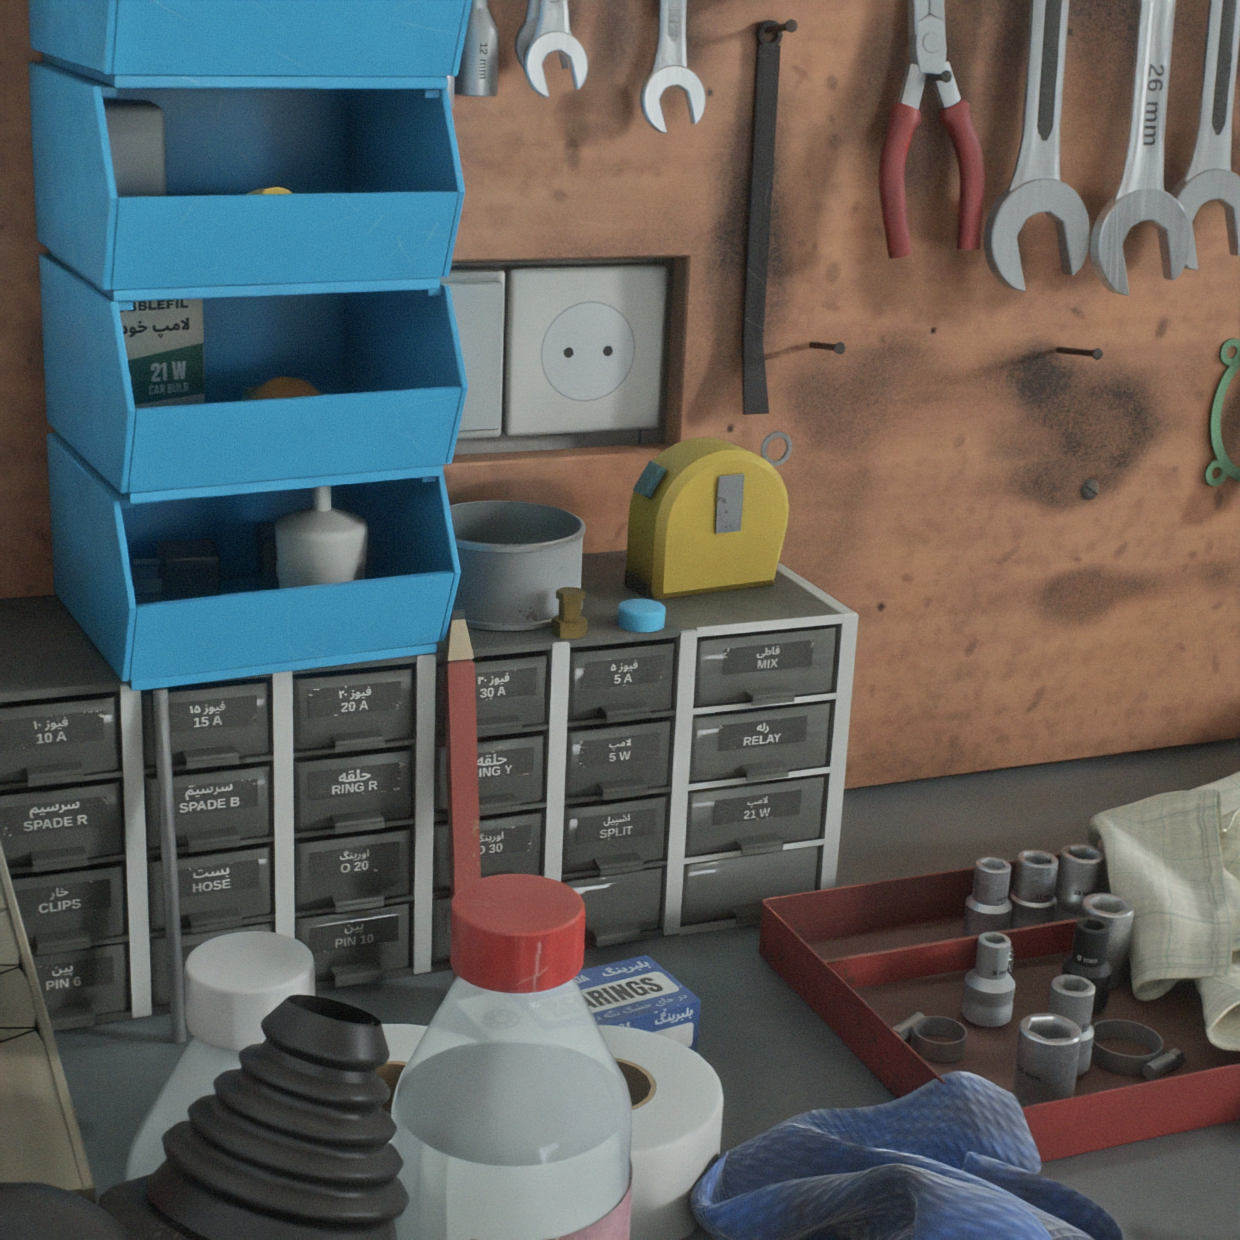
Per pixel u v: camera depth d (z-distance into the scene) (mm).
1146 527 1163
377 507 930
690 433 1033
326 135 909
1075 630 1167
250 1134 480
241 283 792
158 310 868
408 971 928
